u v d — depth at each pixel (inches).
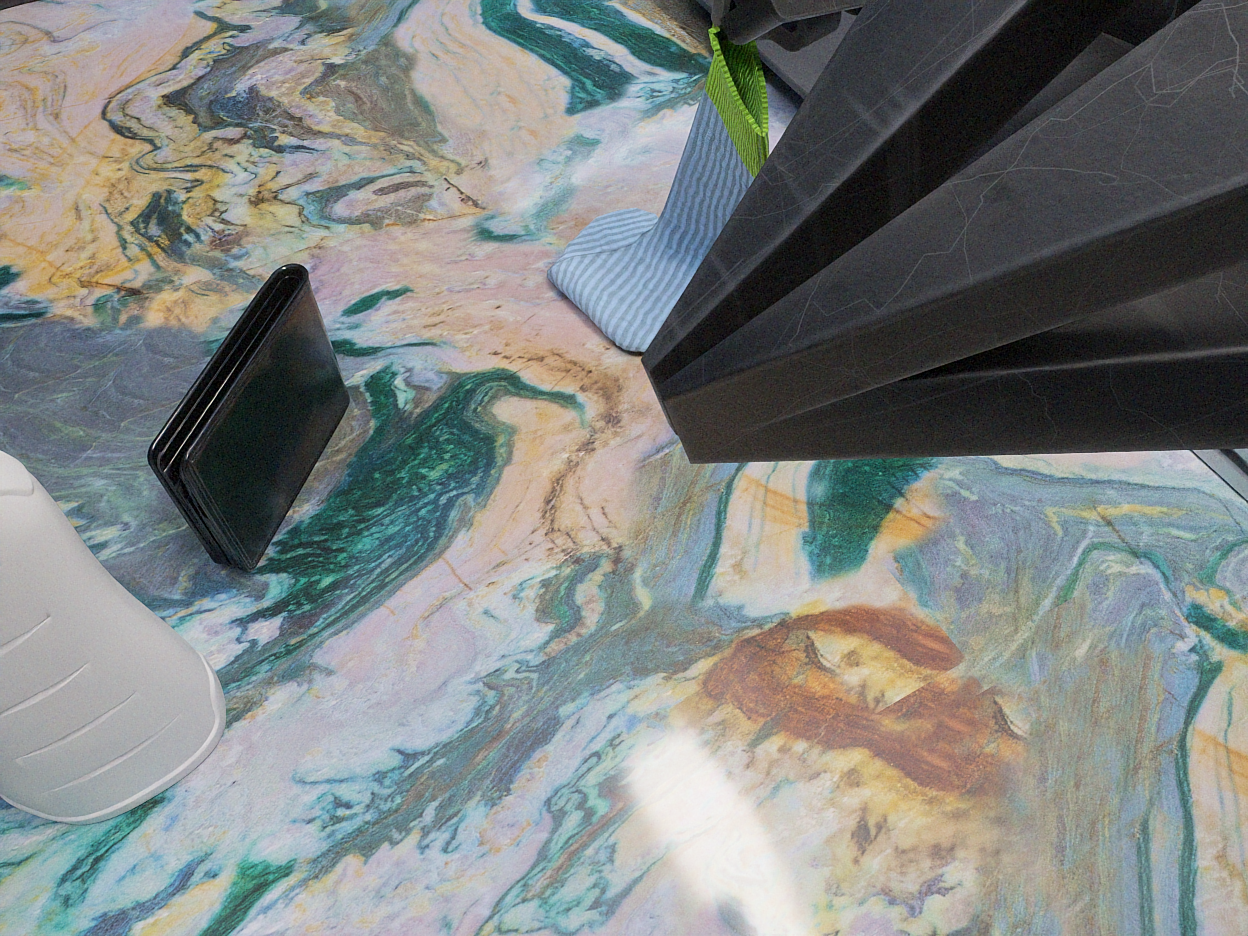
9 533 11.16
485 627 17.82
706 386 3.10
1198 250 2.55
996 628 17.78
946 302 2.74
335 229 23.70
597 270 21.79
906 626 17.81
